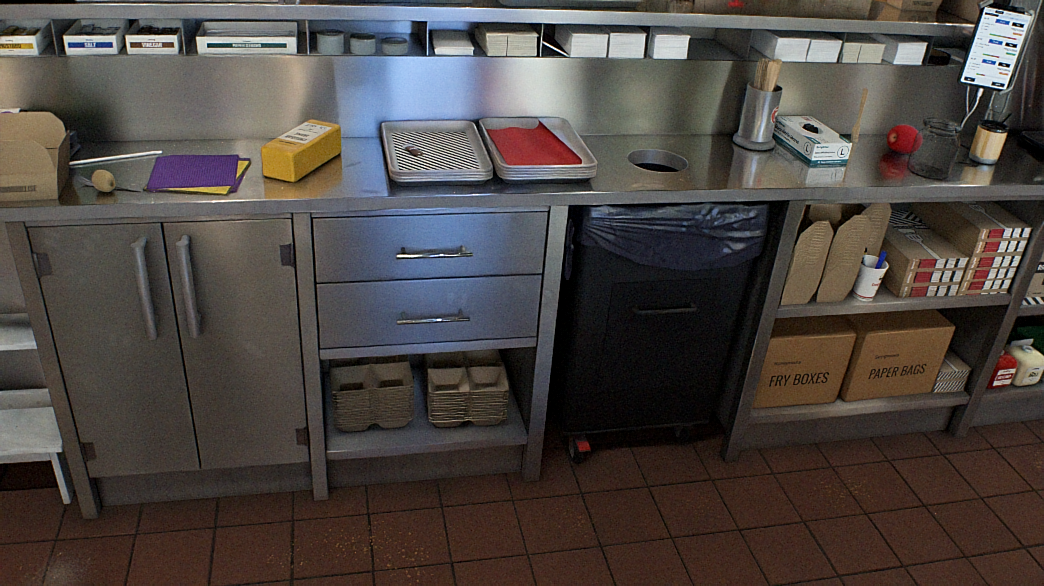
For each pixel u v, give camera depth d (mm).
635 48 2262
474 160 2076
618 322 2296
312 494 2371
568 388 2400
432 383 2365
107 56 1996
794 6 2423
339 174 2012
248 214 1887
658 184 2092
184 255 1834
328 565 2163
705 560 2264
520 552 2246
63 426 2065
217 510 2297
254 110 2134
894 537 2376
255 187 1921
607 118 2342
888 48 2454
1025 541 2389
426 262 2040
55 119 1858
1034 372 2720
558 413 2508
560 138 2231
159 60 2025
